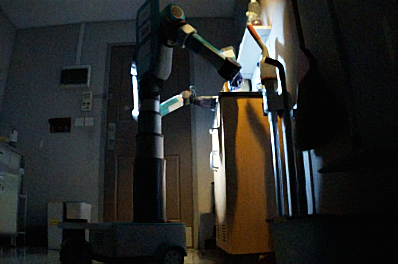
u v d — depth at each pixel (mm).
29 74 3369
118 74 3373
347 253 593
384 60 784
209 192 3048
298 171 1537
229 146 1727
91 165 3104
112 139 3113
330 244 599
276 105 1556
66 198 3011
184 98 2184
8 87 3326
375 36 818
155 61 1724
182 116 3252
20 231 2768
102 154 3125
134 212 1543
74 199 3010
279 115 1631
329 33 1126
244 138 1740
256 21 1997
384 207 794
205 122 3235
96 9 3341
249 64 2410
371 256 592
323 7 1158
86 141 3169
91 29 3524
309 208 1381
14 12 3231
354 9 922
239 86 1979
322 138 1101
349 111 868
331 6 959
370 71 861
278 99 1565
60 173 3077
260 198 1653
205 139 3188
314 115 1111
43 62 3409
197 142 3179
